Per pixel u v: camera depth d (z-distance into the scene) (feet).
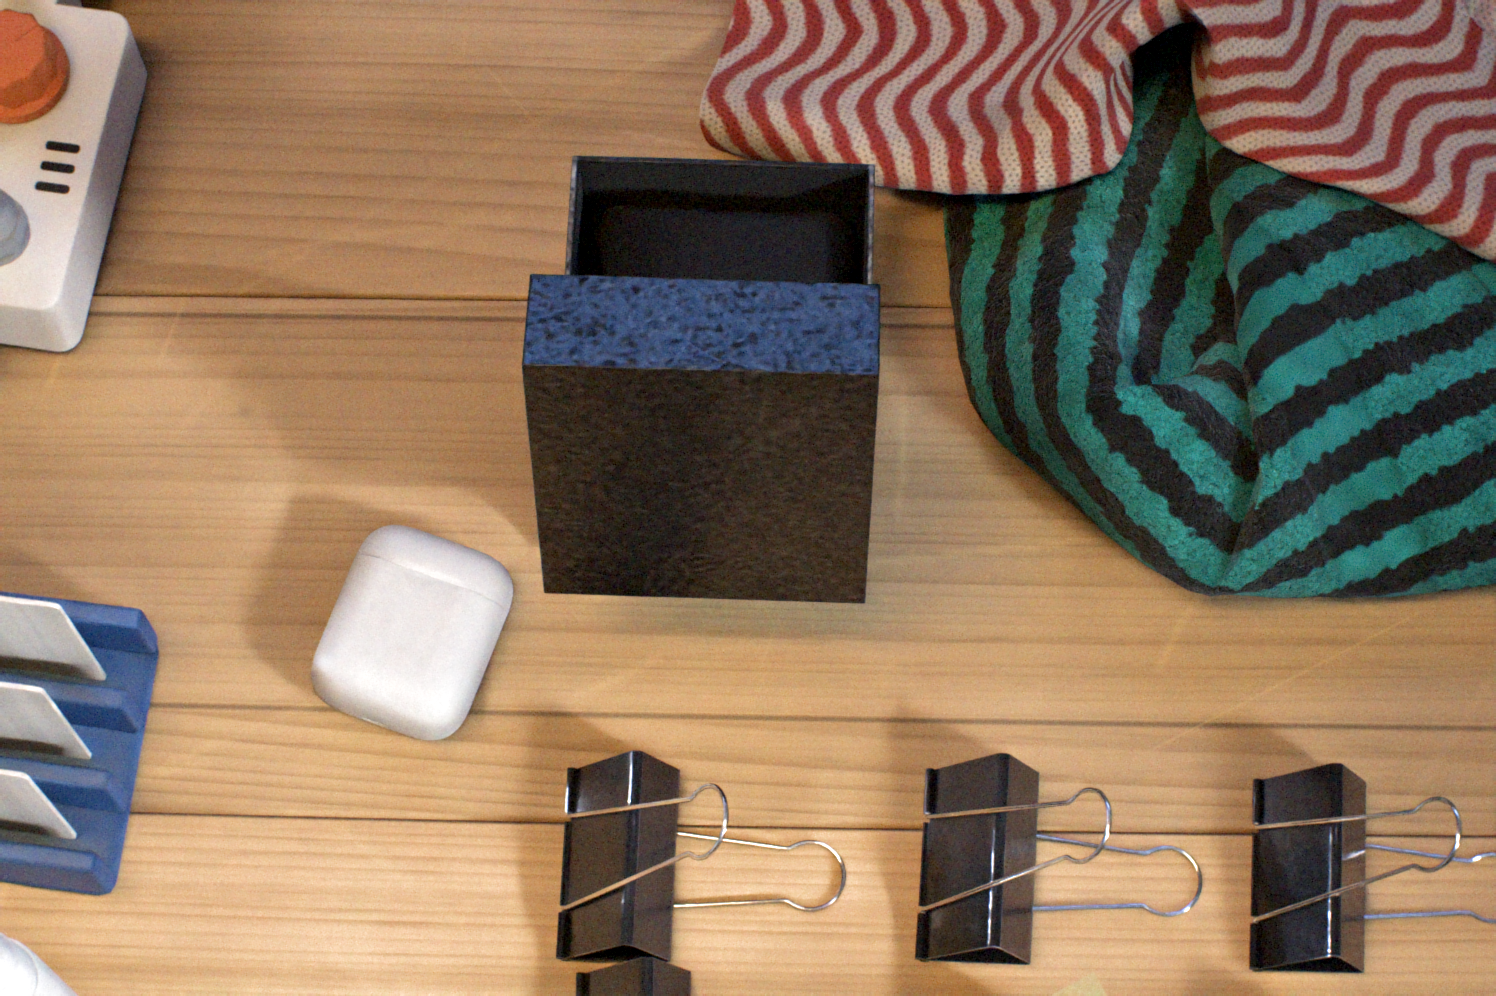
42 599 2.779
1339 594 2.835
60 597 2.883
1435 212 2.839
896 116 2.952
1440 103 2.921
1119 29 2.799
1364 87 2.914
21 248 2.861
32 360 2.959
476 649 2.804
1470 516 2.804
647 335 2.442
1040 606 2.879
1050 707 2.848
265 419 2.939
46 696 2.632
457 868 2.801
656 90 3.048
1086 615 2.876
